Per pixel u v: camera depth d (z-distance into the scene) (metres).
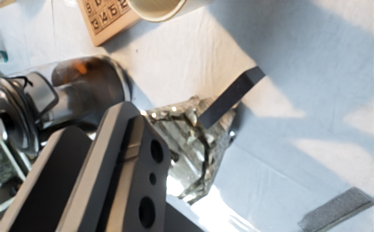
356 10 0.219
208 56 0.321
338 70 0.244
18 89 0.296
